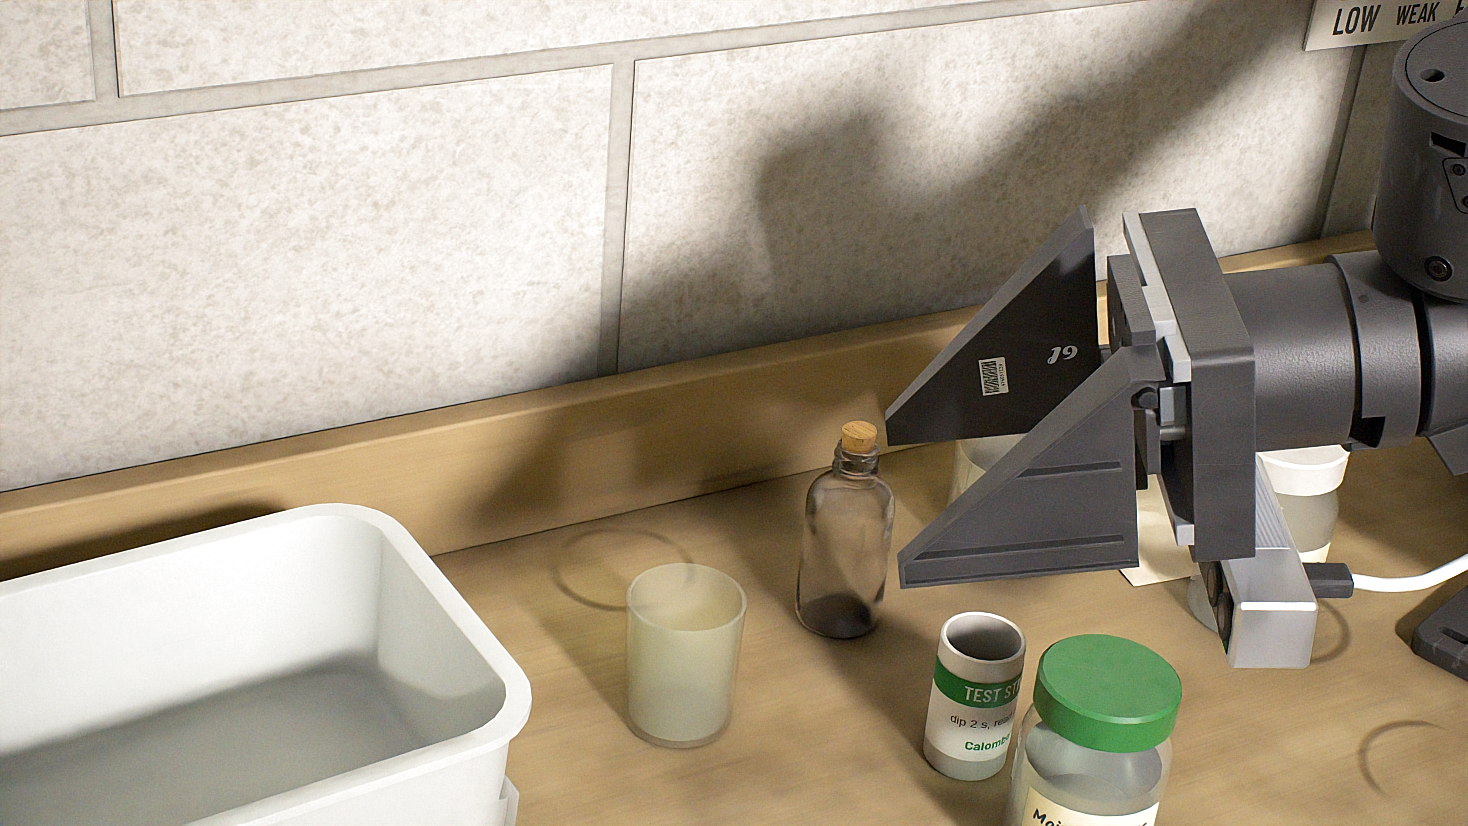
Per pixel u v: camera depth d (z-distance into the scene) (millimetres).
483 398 966
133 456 891
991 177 1051
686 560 981
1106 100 1063
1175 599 985
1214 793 864
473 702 758
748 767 856
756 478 1042
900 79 993
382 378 933
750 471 1037
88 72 800
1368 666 950
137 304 858
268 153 854
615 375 987
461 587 949
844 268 1033
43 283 834
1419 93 569
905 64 990
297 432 926
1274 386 614
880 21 973
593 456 984
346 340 915
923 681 915
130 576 778
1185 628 965
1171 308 601
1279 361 613
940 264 1063
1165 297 607
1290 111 1133
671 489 1018
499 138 903
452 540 968
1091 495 616
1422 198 579
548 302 957
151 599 787
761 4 934
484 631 757
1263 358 613
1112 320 639
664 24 914
